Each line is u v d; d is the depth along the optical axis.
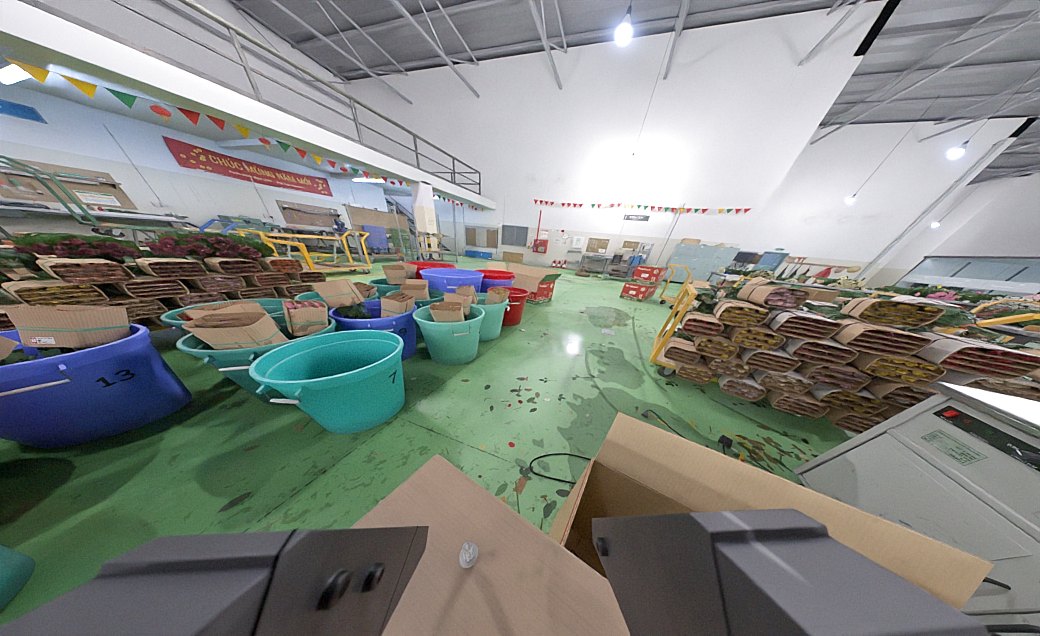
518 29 5.783
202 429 0.865
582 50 6.013
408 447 0.876
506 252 9.724
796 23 4.781
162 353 1.291
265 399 0.974
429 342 1.334
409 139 8.741
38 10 1.857
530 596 0.164
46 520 0.580
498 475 0.805
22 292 0.913
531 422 1.061
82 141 3.462
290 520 0.628
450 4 5.397
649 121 6.277
